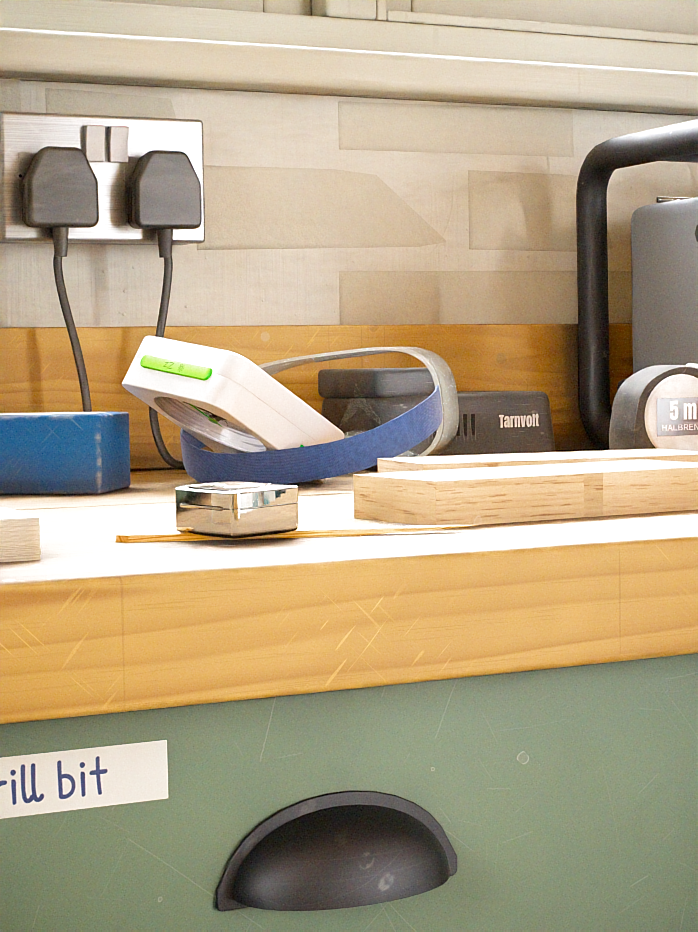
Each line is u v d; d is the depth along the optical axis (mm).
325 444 1083
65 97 1305
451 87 1400
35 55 1258
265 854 709
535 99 1439
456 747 755
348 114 1401
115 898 693
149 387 1088
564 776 778
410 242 1430
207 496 756
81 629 642
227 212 1362
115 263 1327
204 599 661
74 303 1315
